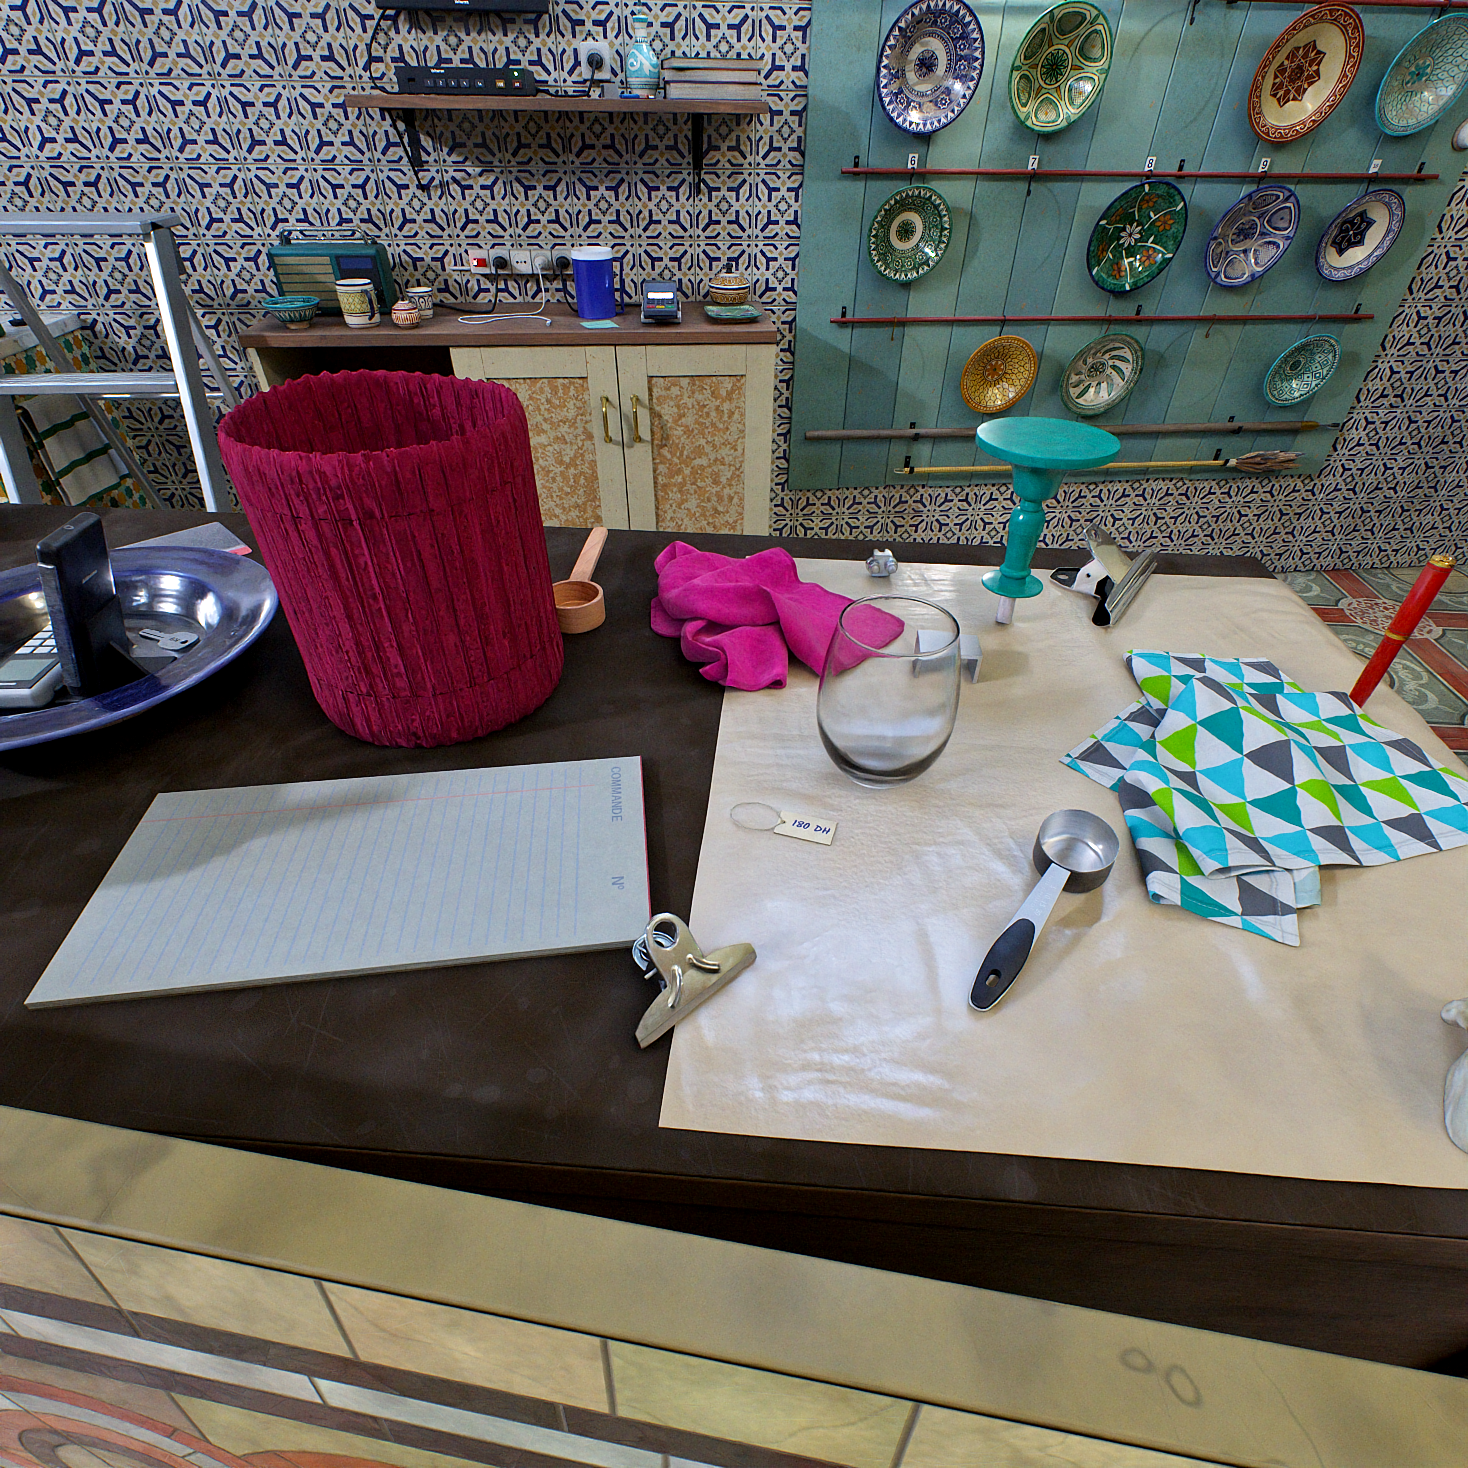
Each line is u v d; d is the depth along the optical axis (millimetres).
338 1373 257
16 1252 246
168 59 1727
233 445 429
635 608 693
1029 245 2107
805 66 1844
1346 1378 208
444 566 467
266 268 1983
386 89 1795
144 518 826
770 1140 339
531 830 472
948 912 434
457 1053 368
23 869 451
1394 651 552
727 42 1804
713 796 505
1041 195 2038
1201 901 436
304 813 481
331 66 1761
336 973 396
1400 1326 407
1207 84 1928
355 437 556
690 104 1685
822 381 2270
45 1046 368
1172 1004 391
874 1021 382
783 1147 337
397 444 570
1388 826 489
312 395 526
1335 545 2820
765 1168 330
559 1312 214
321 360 2121
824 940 419
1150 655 620
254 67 1749
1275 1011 386
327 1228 231
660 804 500
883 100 1840
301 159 1856
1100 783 518
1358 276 2241
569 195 1952
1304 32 1839
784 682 590
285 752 534
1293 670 628
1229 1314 414
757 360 1918
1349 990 399
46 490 1884
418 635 485
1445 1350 424
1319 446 2554
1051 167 2002
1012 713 577
